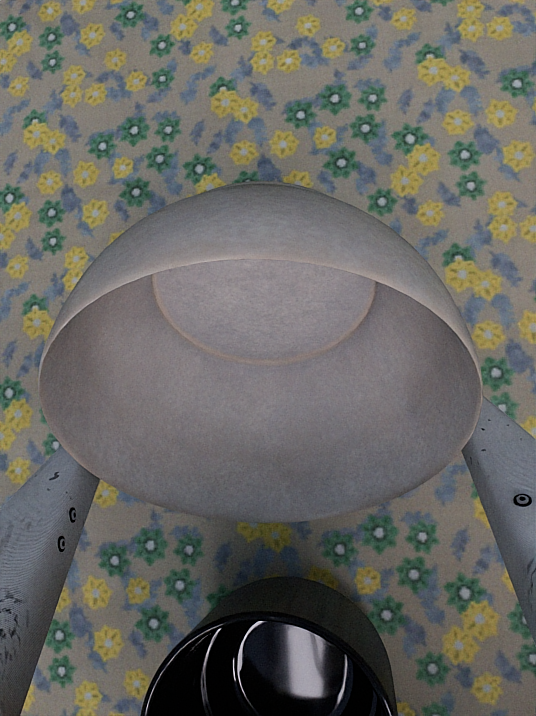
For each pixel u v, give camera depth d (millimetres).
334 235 108
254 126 329
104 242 332
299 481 180
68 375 145
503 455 137
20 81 358
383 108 319
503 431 144
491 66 313
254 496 179
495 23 316
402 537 284
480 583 276
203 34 343
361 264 105
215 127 332
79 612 303
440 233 304
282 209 112
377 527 287
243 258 102
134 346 169
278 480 182
